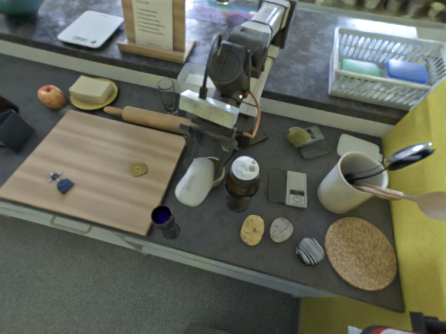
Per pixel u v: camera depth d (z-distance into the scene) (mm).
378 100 787
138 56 880
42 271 1376
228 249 628
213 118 352
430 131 639
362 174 666
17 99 870
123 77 939
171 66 859
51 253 1427
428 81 820
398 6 2306
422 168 633
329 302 961
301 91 822
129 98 902
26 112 840
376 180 620
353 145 831
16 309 1280
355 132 866
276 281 1025
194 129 436
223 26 1015
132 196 662
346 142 837
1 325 1244
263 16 481
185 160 721
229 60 355
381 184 591
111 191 667
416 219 611
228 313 1307
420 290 552
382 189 535
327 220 684
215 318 1292
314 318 1064
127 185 679
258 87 650
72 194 657
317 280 599
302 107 841
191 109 357
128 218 629
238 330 1269
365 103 806
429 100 673
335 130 867
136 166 707
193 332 862
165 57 865
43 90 812
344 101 806
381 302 581
